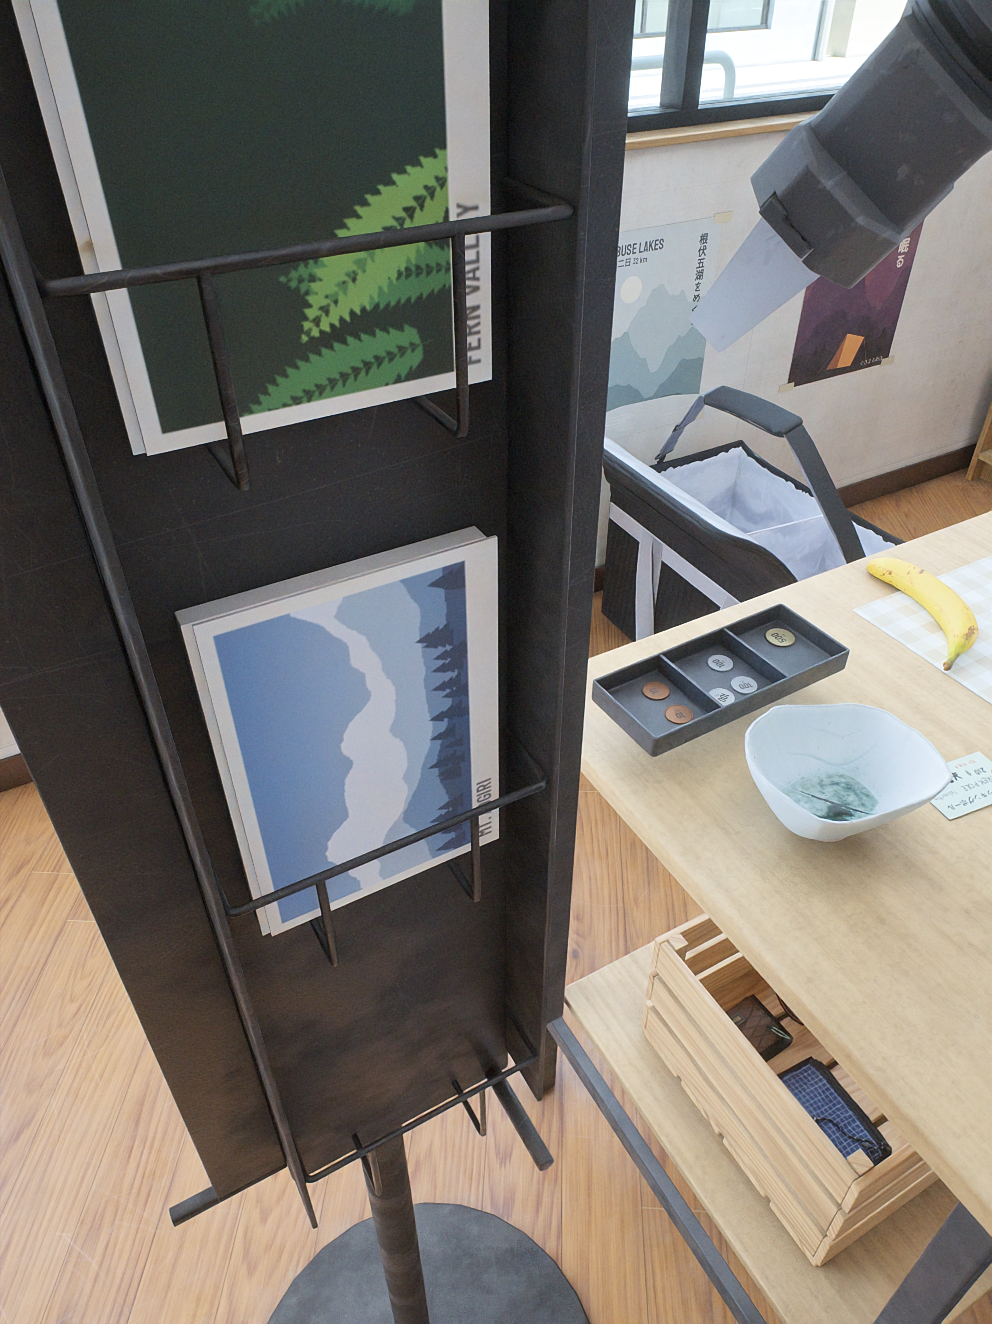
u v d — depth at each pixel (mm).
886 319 2256
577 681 388
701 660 851
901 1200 966
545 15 219
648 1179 1053
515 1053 518
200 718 304
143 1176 1231
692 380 2060
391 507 295
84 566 257
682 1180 1224
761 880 706
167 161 207
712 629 950
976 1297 934
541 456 286
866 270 340
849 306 2172
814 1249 941
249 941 375
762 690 790
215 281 225
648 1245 1165
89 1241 1172
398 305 251
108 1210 1200
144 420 235
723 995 1179
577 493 331
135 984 357
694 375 2055
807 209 327
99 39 189
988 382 2598
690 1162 1035
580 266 240
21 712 272
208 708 292
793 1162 924
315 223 229
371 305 247
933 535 1089
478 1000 490
